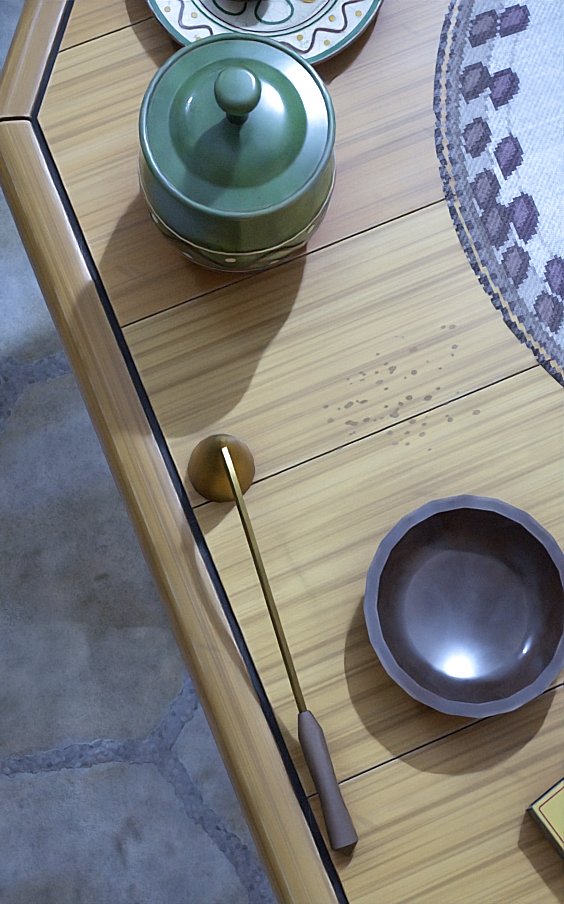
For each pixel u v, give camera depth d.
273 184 0.768
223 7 0.886
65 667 1.557
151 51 0.883
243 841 1.521
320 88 0.782
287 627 0.803
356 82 0.882
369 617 0.782
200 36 0.872
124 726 1.545
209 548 0.813
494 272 0.854
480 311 0.850
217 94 0.741
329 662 0.800
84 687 1.553
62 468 1.608
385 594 0.792
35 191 0.860
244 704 0.793
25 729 1.541
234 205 0.765
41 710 1.546
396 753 0.789
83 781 1.530
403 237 0.860
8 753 1.535
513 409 0.837
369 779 0.785
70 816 1.521
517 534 0.801
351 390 0.837
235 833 1.522
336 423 0.832
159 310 0.845
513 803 0.785
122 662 1.560
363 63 0.885
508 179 0.868
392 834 0.779
